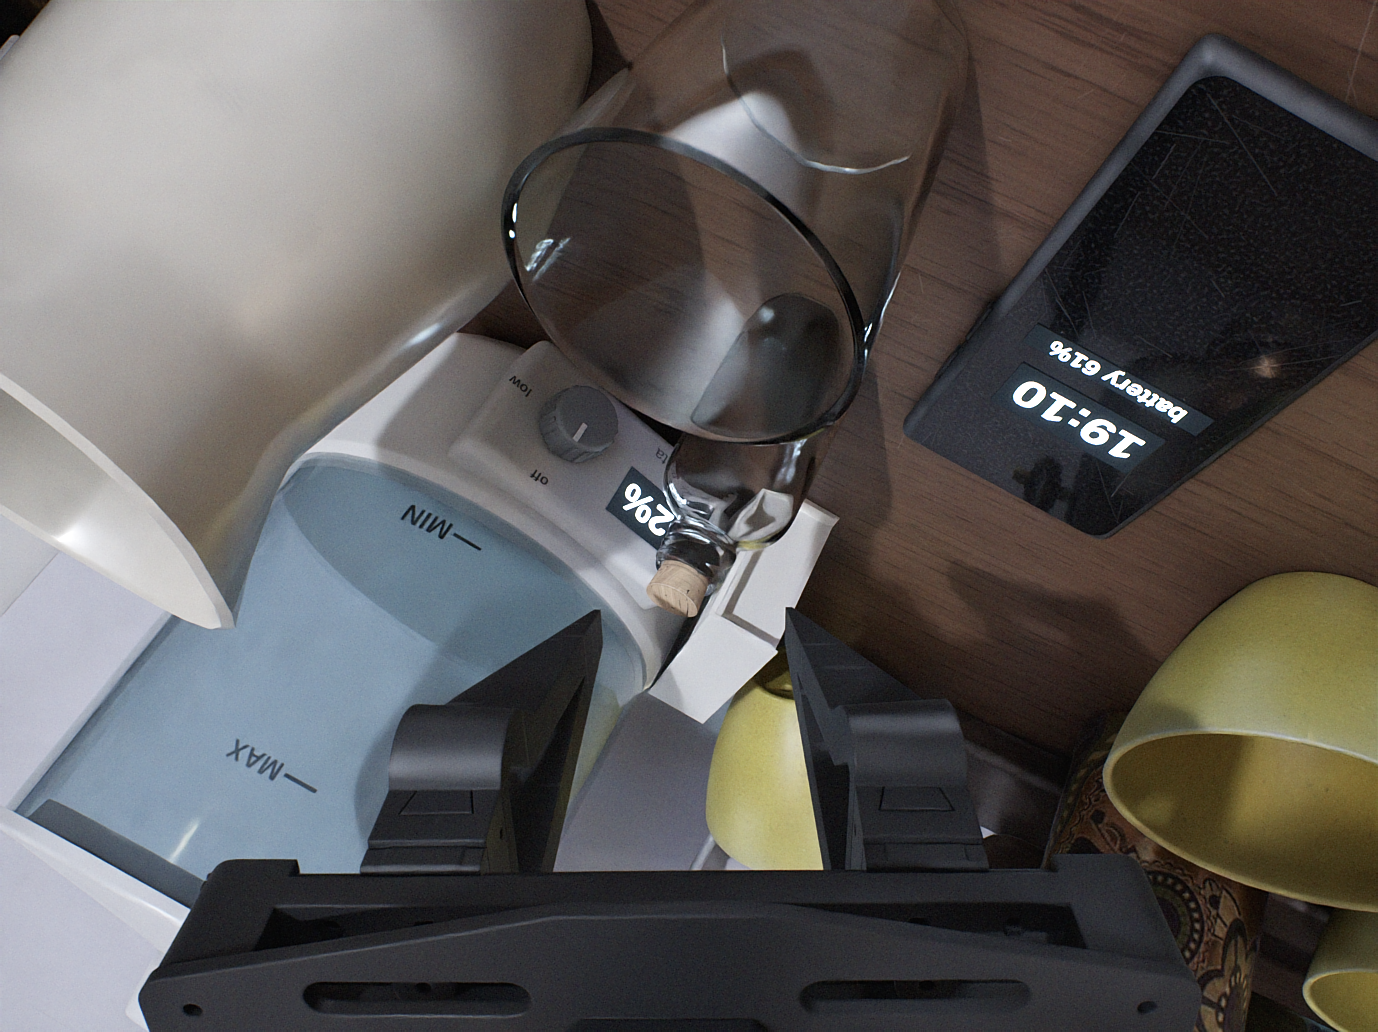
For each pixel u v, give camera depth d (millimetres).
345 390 222
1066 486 318
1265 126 210
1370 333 236
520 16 234
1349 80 206
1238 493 305
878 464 365
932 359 314
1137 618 372
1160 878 369
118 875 283
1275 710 268
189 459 187
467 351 385
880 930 143
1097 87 229
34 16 1855
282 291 198
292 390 207
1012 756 471
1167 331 259
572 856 538
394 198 210
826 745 206
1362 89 206
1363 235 219
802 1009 149
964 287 288
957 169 260
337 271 205
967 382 302
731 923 142
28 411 238
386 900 162
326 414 222
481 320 400
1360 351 252
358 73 203
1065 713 444
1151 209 235
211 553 201
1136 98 227
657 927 143
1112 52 222
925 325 305
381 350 224
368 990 177
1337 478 285
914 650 457
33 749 523
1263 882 332
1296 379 254
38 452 238
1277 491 298
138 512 241
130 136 185
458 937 144
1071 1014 149
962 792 179
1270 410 264
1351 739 258
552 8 247
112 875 283
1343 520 296
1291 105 206
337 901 162
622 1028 149
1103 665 404
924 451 349
